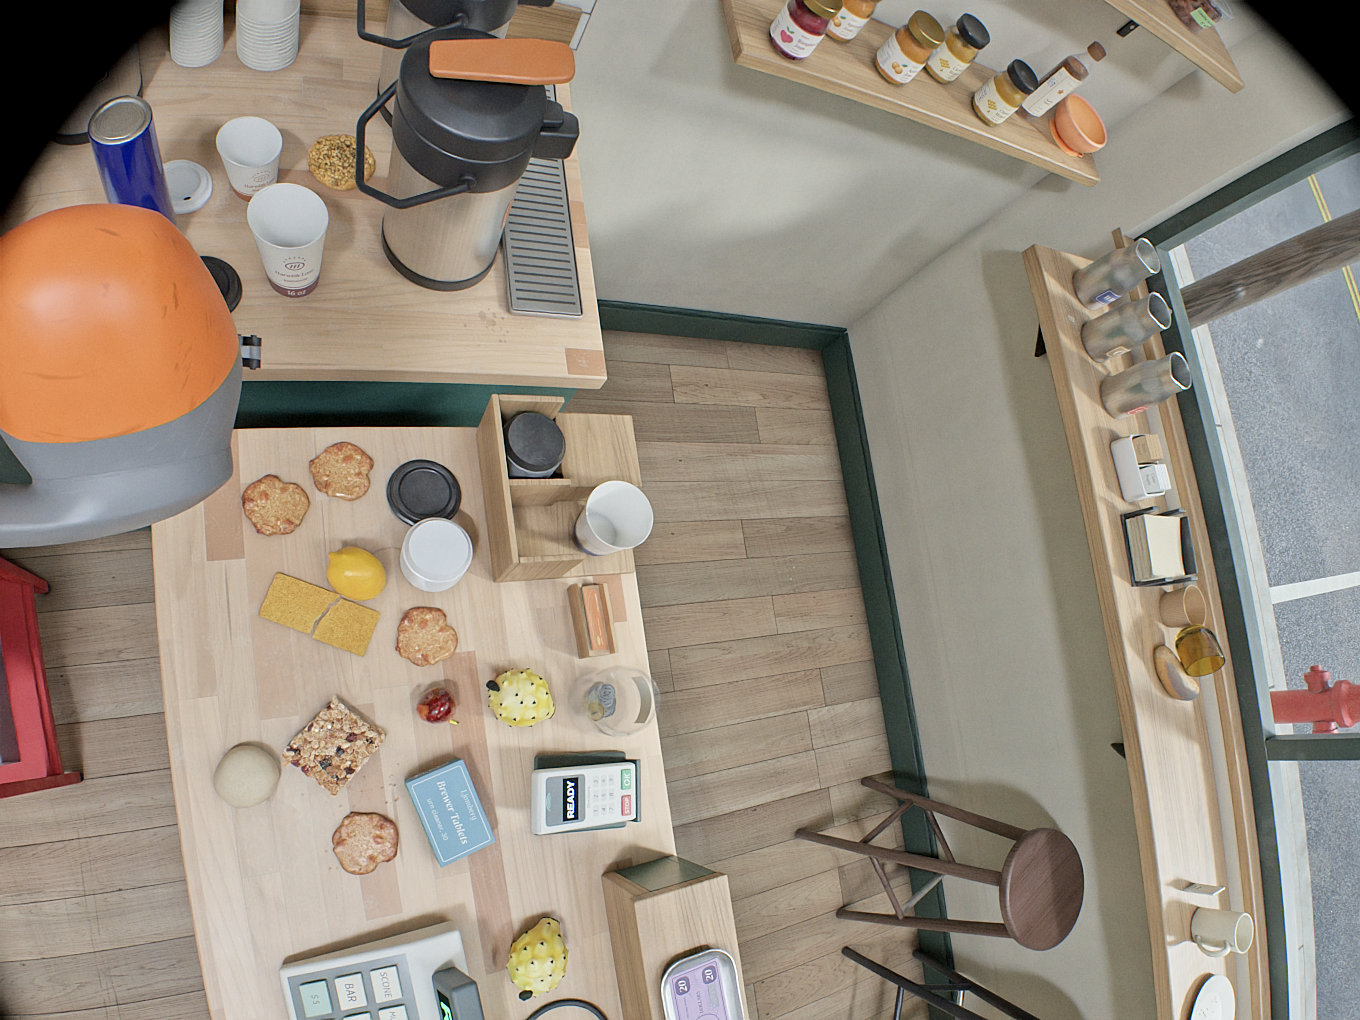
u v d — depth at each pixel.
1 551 1.342
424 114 0.666
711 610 2.122
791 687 2.213
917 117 1.140
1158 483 1.351
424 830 0.850
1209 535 1.440
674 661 2.043
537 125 0.723
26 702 1.228
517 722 0.875
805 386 2.407
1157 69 1.257
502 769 0.908
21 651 1.235
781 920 2.083
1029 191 1.669
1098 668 1.666
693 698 2.055
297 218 0.804
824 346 2.430
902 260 1.959
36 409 0.271
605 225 1.619
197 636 0.771
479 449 0.936
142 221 0.271
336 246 0.897
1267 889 1.373
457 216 0.805
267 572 0.814
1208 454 1.421
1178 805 1.348
